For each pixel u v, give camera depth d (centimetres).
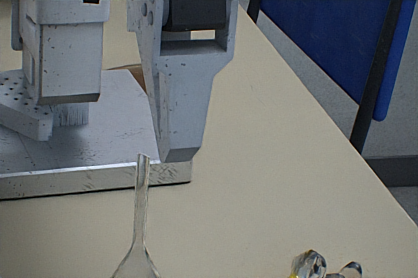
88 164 78.3
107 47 104.2
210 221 76.7
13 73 87.4
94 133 82.8
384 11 136.9
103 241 73.1
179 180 80.9
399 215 79.8
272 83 99.8
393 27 134.3
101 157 79.4
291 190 81.8
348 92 144.1
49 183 77.3
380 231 77.5
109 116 85.7
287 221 77.6
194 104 56.1
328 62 149.6
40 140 80.9
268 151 87.3
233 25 55.1
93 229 74.4
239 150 87.0
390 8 134.1
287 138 89.7
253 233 75.7
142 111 87.1
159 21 53.6
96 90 80.2
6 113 82.2
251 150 87.2
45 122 80.5
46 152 79.4
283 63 104.4
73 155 79.3
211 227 76.0
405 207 250.1
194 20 53.7
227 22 55.2
